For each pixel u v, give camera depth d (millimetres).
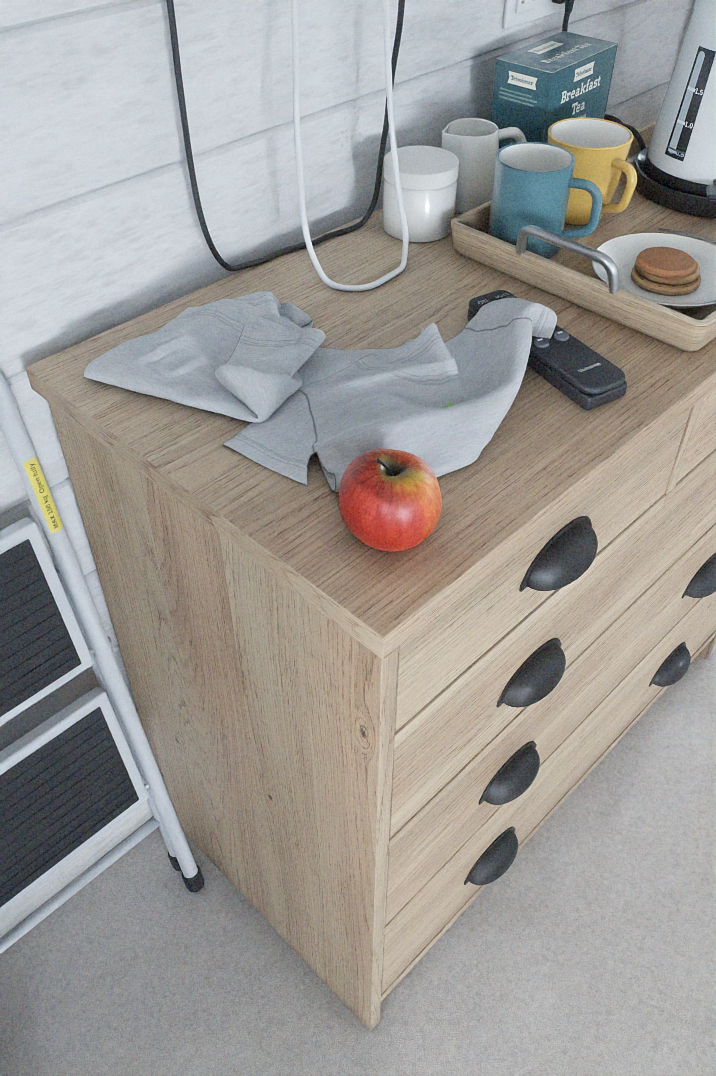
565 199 909
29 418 884
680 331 818
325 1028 1176
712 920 1276
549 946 1250
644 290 893
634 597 1047
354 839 853
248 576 724
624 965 1232
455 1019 1183
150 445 735
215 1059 1150
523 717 958
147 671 1071
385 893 915
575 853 1348
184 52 809
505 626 784
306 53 906
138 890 1308
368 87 988
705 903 1293
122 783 1105
